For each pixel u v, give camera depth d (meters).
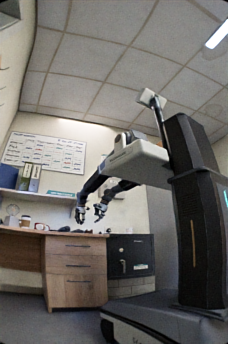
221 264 0.513
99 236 1.226
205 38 1.188
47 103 2.133
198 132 0.900
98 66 1.637
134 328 0.491
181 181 0.755
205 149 0.848
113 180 2.116
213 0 0.943
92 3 0.963
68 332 0.638
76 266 1.053
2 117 1.572
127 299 0.713
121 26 1.131
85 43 1.315
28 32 1.017
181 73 1.683
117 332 0.537
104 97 2.090
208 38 1.185
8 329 0.640
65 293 0.946
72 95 2.036
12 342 0.558
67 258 1.099
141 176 0.974
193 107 2.208
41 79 1.743
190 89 1.909
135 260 1.402
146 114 2.383
